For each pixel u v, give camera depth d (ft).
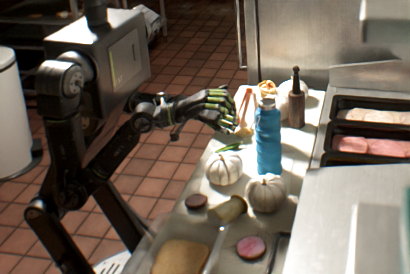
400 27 1.857
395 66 6.043
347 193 4.005
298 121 5.484
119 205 6.289
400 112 5.908
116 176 9.686
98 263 6.718
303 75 6.625
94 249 8.031
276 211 4.349
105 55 4.781
